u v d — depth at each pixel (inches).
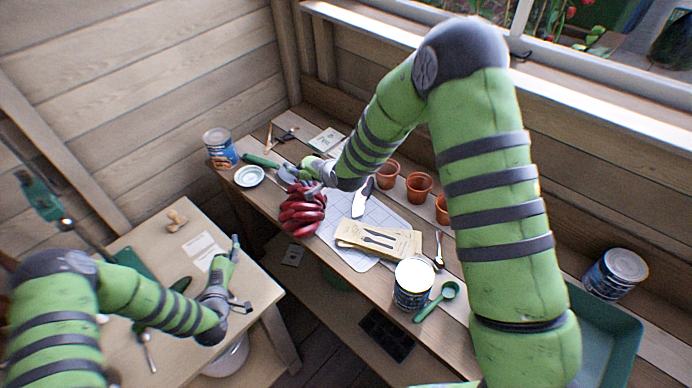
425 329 33.93
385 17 39.46
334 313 60.75
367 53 46.48
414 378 53.78
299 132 53.31
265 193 45.84
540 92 29.43
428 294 33.44
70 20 33.87
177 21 40.83
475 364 31.78
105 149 42.20
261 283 42.12
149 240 46.78
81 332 18.18
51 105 36.17
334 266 38.66
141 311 26.13
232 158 48.31
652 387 30.05
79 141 39.73
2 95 31.60
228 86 50.02
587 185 36.24
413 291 31.66
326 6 41.97
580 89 29.45
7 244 39.72
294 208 40.53
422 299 33.19
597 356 31.66
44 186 33.01
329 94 52.68
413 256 38.25
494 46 14.55
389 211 42.95
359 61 48.35
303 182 38.60
